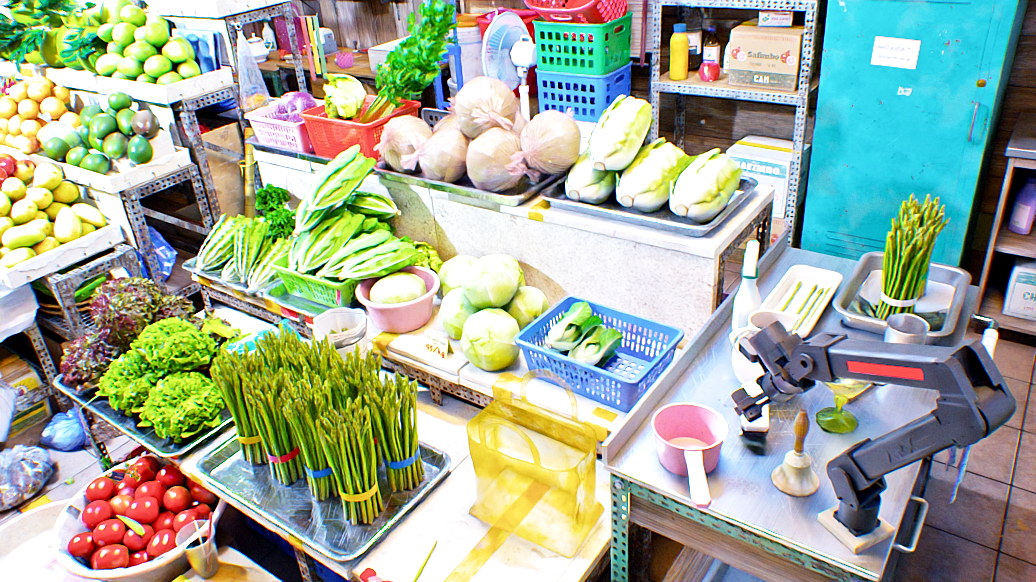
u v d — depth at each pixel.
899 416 1.523
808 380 1.279
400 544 1.776
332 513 1.875
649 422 1.568
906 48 2.717
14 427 2.944
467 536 1.781
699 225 1.998
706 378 1.681
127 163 2.896
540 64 3.487
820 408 1.565
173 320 2.257
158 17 3.149
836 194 3.095
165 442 2.167
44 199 2.842
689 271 1.957
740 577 1.903
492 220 2.296
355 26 4.947
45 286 3.040
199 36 3.061
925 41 2.672
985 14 2.533
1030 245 2.848
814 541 1.272
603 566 1.750
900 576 2.095
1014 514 2.251
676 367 1.659
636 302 2.102
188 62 2.989
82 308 2.919
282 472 1.950
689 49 3.564
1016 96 2.969
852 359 1.150
